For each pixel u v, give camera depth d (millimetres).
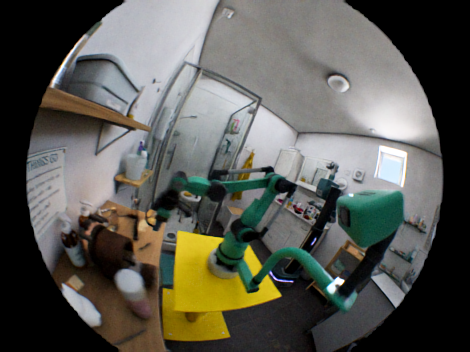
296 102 1504
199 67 809
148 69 368
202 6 202
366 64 275
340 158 1555
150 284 197
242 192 2391
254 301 282
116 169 493
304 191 2086
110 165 417
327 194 1059
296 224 1599
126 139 518
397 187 604
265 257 1679
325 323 315
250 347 289
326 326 275
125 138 501
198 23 379
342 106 1003
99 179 336
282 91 1399
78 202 191
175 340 234
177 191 280
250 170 398
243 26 516
